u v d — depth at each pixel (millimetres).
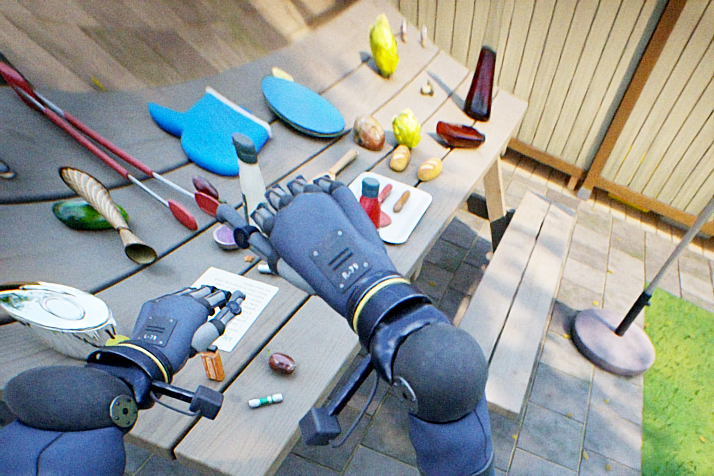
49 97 951
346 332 839
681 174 3165
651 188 3260
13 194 801
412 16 3059
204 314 481
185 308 468
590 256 2901
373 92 1525
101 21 2560
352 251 315
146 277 787
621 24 2845
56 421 358
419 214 1131
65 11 2475
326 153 1221
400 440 1659
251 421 679
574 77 2979
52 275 733
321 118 1289
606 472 1841
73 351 642
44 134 897
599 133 3113
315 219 310
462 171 1389
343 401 326
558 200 3302
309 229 311
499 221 2082
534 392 2003
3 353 639
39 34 2325
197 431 645
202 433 646
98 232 812
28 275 721
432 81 1735
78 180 771
